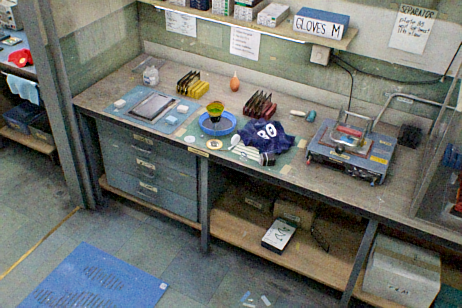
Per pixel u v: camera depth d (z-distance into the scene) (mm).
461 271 2241
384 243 2109
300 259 2259
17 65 2433
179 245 2497
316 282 2340
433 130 2014
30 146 2953
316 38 1885
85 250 2438
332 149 1874
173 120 2074
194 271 2363
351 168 1821
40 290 2231
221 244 2515
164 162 2237
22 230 2537
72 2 2060
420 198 1604
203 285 2297
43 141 2974
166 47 2567
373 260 2033
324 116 2200
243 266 2402
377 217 1695
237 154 1935
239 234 2373
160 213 2684
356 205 1716
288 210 2383
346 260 2266
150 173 2347
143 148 2253
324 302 2248
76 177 2513
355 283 2158
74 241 2489
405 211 1701
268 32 1992
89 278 2298
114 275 2319
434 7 1784
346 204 1732
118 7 2364
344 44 1848
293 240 2355
